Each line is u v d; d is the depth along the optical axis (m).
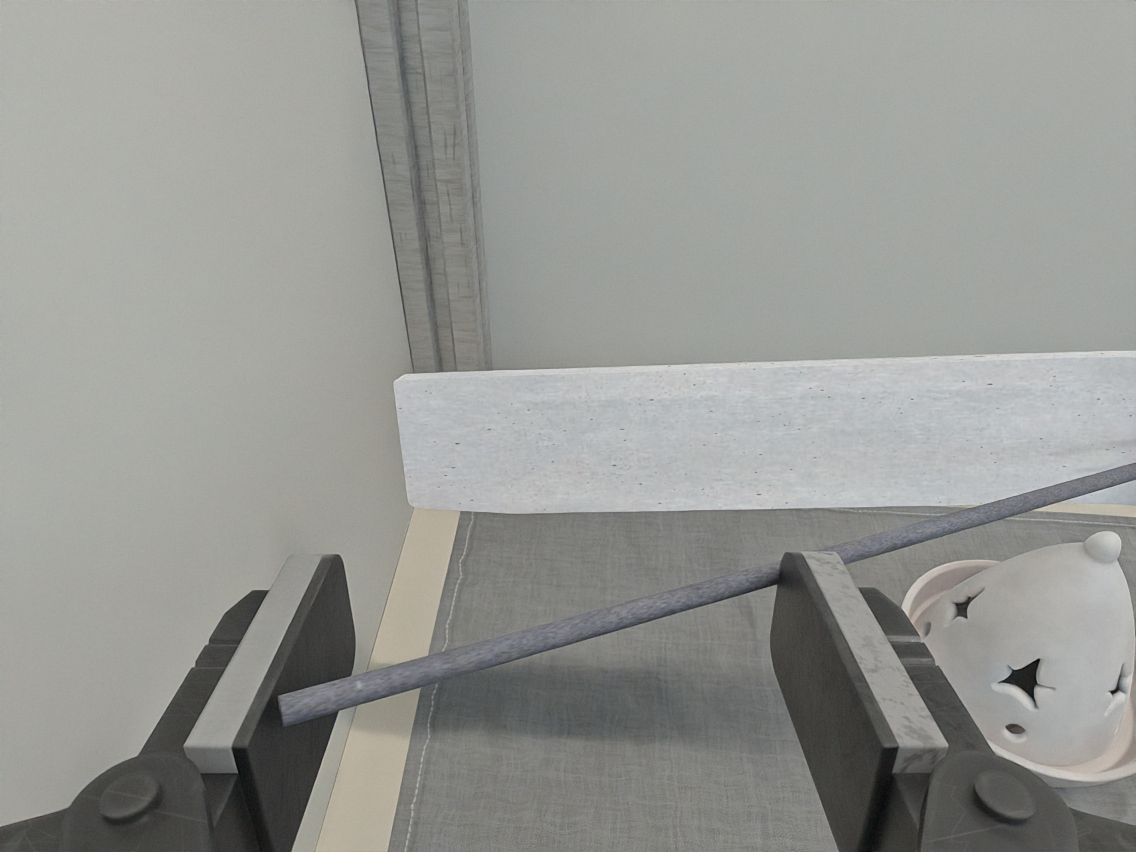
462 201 0.356
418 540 0.430
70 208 0.148
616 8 0.331
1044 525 0.436
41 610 0.146
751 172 0.375
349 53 0.300
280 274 0.246
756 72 0.344
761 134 0.362
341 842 0.310
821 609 0.096
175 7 0.180
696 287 0.422
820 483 0.190
